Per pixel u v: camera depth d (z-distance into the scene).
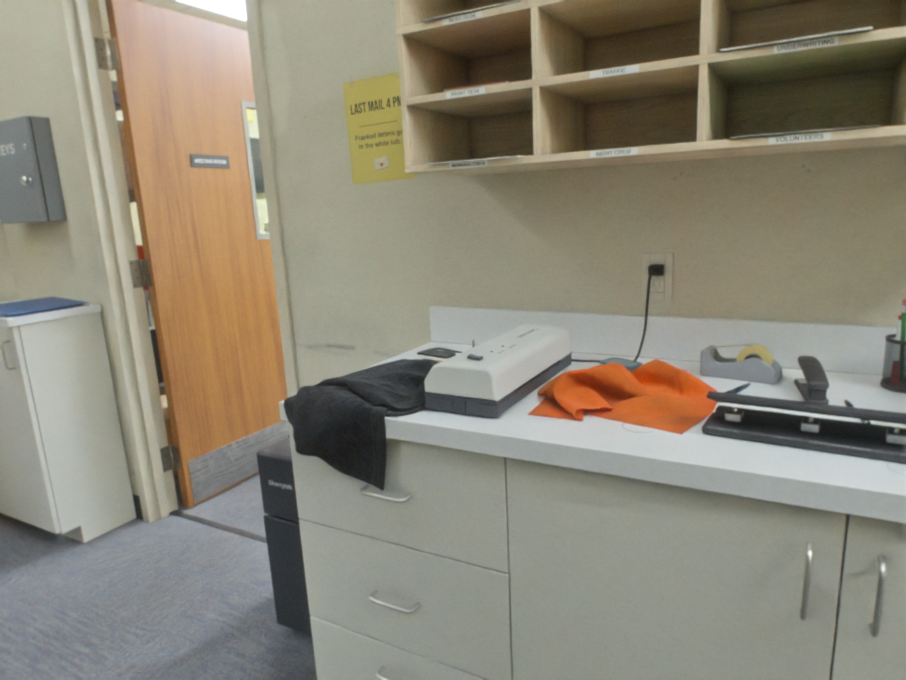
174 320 2.676
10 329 2.284
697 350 1.428
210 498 2.921
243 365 3.025
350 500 1.256
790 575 0.873
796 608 0.878
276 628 1.980
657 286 1.460
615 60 1.397
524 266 1.617
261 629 1.979
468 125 1.589
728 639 0.937
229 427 2.976
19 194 2.508
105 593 2.206
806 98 1.240
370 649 1.325
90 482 2.567
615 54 1.394
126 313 2.540
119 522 2.691
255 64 1.881
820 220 1.279
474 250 1.677
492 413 1.102
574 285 1.564
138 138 2.475
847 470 0.845
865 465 0.857
